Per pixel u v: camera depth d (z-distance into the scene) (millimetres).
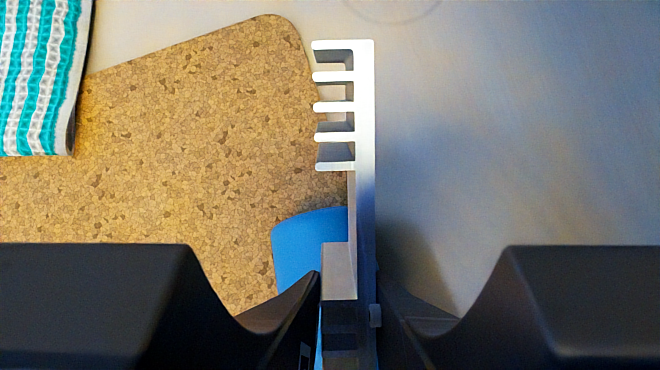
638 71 275
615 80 276
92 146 290
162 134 287
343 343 131
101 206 285
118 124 290
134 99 291
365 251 123
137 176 286
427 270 272
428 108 282
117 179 286
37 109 278
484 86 281
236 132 284
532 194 272
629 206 268
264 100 285
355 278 132
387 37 288
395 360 97
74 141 290
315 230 224
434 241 273
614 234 267
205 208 281
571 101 276
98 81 294
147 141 288
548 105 277
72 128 289
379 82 285
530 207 272
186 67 291
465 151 277
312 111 282
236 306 274
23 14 289
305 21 293
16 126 275
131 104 291
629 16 279
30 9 289
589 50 278
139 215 283
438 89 282
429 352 68
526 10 284
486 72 281
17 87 281
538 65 280
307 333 115
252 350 61
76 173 289
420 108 282
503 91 280
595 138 273
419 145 280
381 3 290
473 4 286
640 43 277
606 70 277
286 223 231
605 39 278
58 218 287
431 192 276
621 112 274
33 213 288
